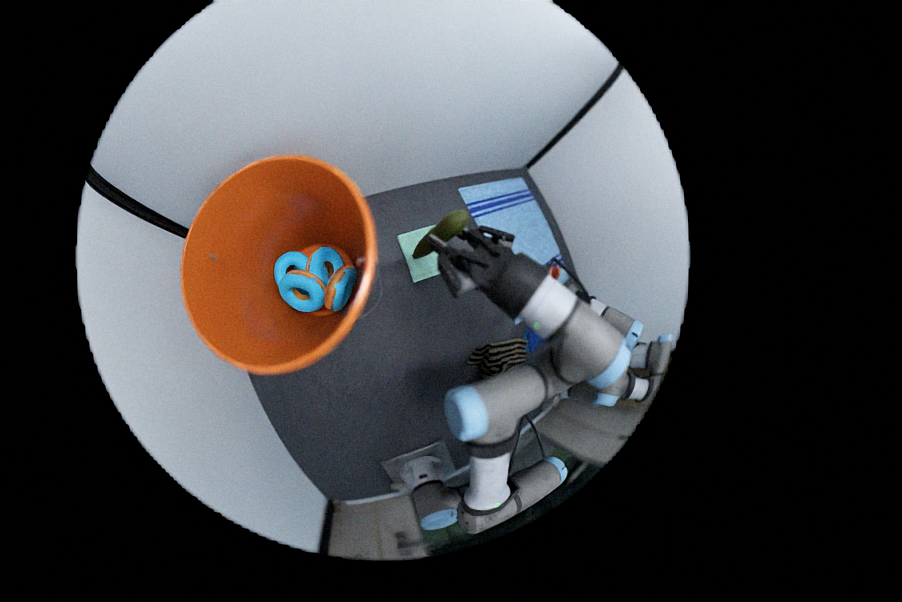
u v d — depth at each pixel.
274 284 0.358
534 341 0.392
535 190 0.573
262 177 0.209
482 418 0.114
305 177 0.222
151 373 0.098
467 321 0.425
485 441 0.106
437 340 0.408
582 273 0.468
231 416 0.213
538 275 0.145
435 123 0.298
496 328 0.424
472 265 0.210
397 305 0.424
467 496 0.083
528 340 0.395
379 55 0.147
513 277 0.160
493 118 0.304
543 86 0.198
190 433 0.100
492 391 0.134
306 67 0.135
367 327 0.406
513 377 0.143
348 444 0.316
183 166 0.160
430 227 0.472
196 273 0.165
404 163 0.404
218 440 0.143
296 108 0.187
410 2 0.074
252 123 0.175
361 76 0.173
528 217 0.525
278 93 0.153
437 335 0.411
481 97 0.242
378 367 0.382
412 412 0.354
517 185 0.560
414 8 0.083
